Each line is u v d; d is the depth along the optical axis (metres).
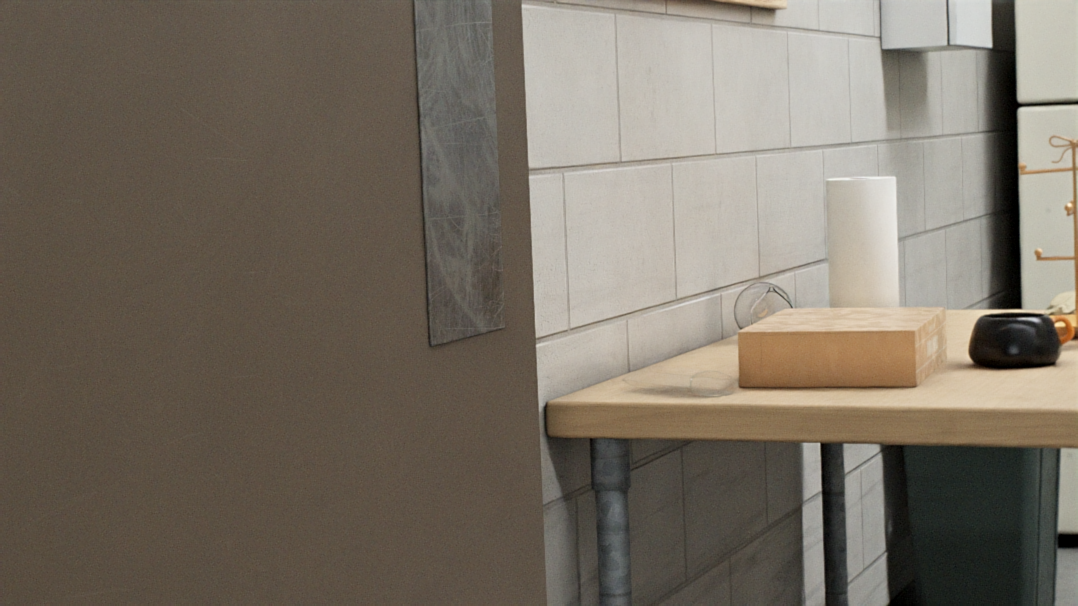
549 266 2.520
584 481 2.621
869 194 3.231
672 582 2.926
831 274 3.281
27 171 0.805
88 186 0.842
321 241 1.020
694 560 3.015
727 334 3.166
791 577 3.479
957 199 4.749
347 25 1.046
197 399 0.916
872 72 4.017
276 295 0.980
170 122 0.897
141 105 0.877
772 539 3.379
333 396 1.031
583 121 2.625
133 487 0.870
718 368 2.755
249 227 0.958
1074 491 4.979
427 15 1.128
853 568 3.859
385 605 1.081
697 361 2.847
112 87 0.858
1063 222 4.931
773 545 3.384
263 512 0.968
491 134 1.204
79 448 0.835
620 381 2.658
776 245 3.410
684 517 2.976
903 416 2.322
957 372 2.605
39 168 0.812
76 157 0.834
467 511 1.175
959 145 4.774
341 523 1.037
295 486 0.995
